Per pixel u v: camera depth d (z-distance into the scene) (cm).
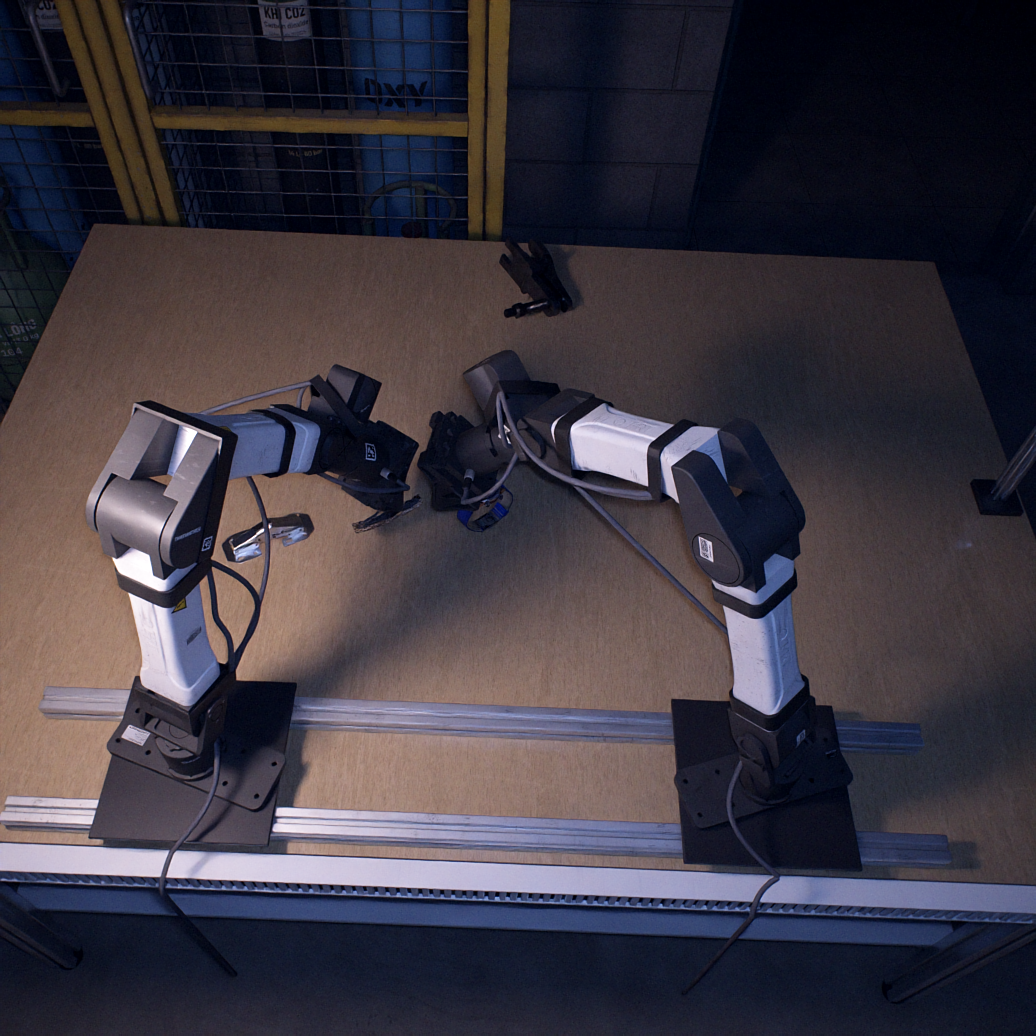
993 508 139.1
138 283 164.1
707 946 173.8
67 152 246.3
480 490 114.2
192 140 224.1
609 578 131.2
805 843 106.7
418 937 173.1
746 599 88.2
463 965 170.6
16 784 111.6
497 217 186.1
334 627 125.3
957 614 129.5
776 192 312.1
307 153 220.0
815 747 112.5
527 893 107.1
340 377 109.5
